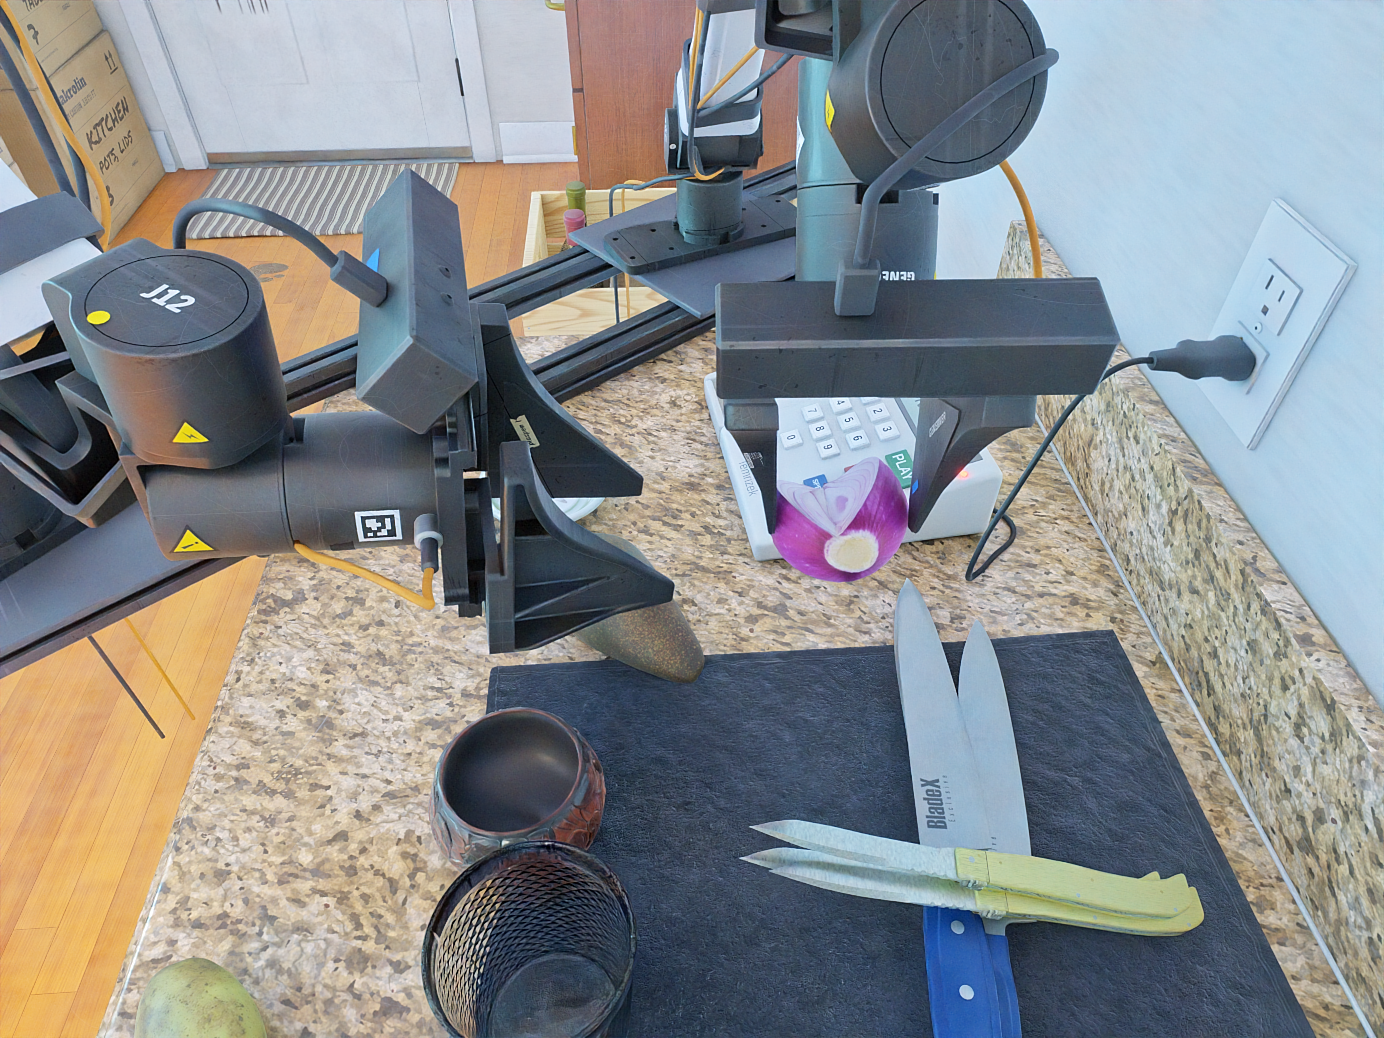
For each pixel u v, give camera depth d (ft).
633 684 1.840
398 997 1.434
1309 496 1.580
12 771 4.483
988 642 1.904
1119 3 2.112
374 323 0.992
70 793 4.400
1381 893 1.369
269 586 2.041
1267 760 1.611
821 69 1.125
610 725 1.771
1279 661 1.568
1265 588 1.610
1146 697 1.821
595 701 1.810
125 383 0.959
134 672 4.906
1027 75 0.887
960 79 0.906
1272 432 1.665
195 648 5.022
